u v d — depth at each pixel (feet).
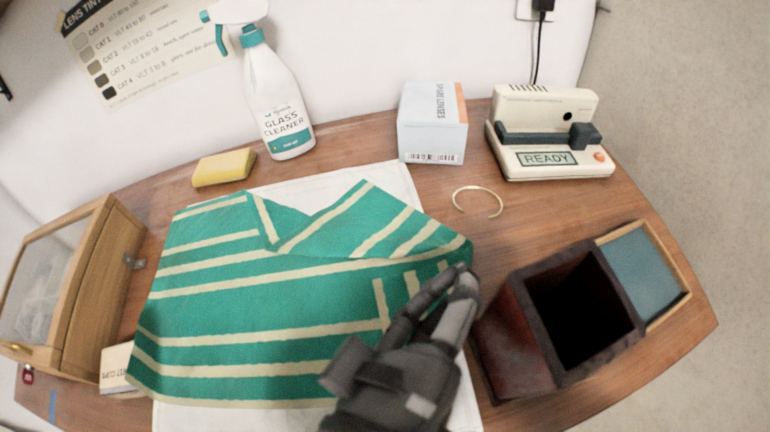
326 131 1.527
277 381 0.767
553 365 0.382
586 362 0.371
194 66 1.129
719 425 0.530
